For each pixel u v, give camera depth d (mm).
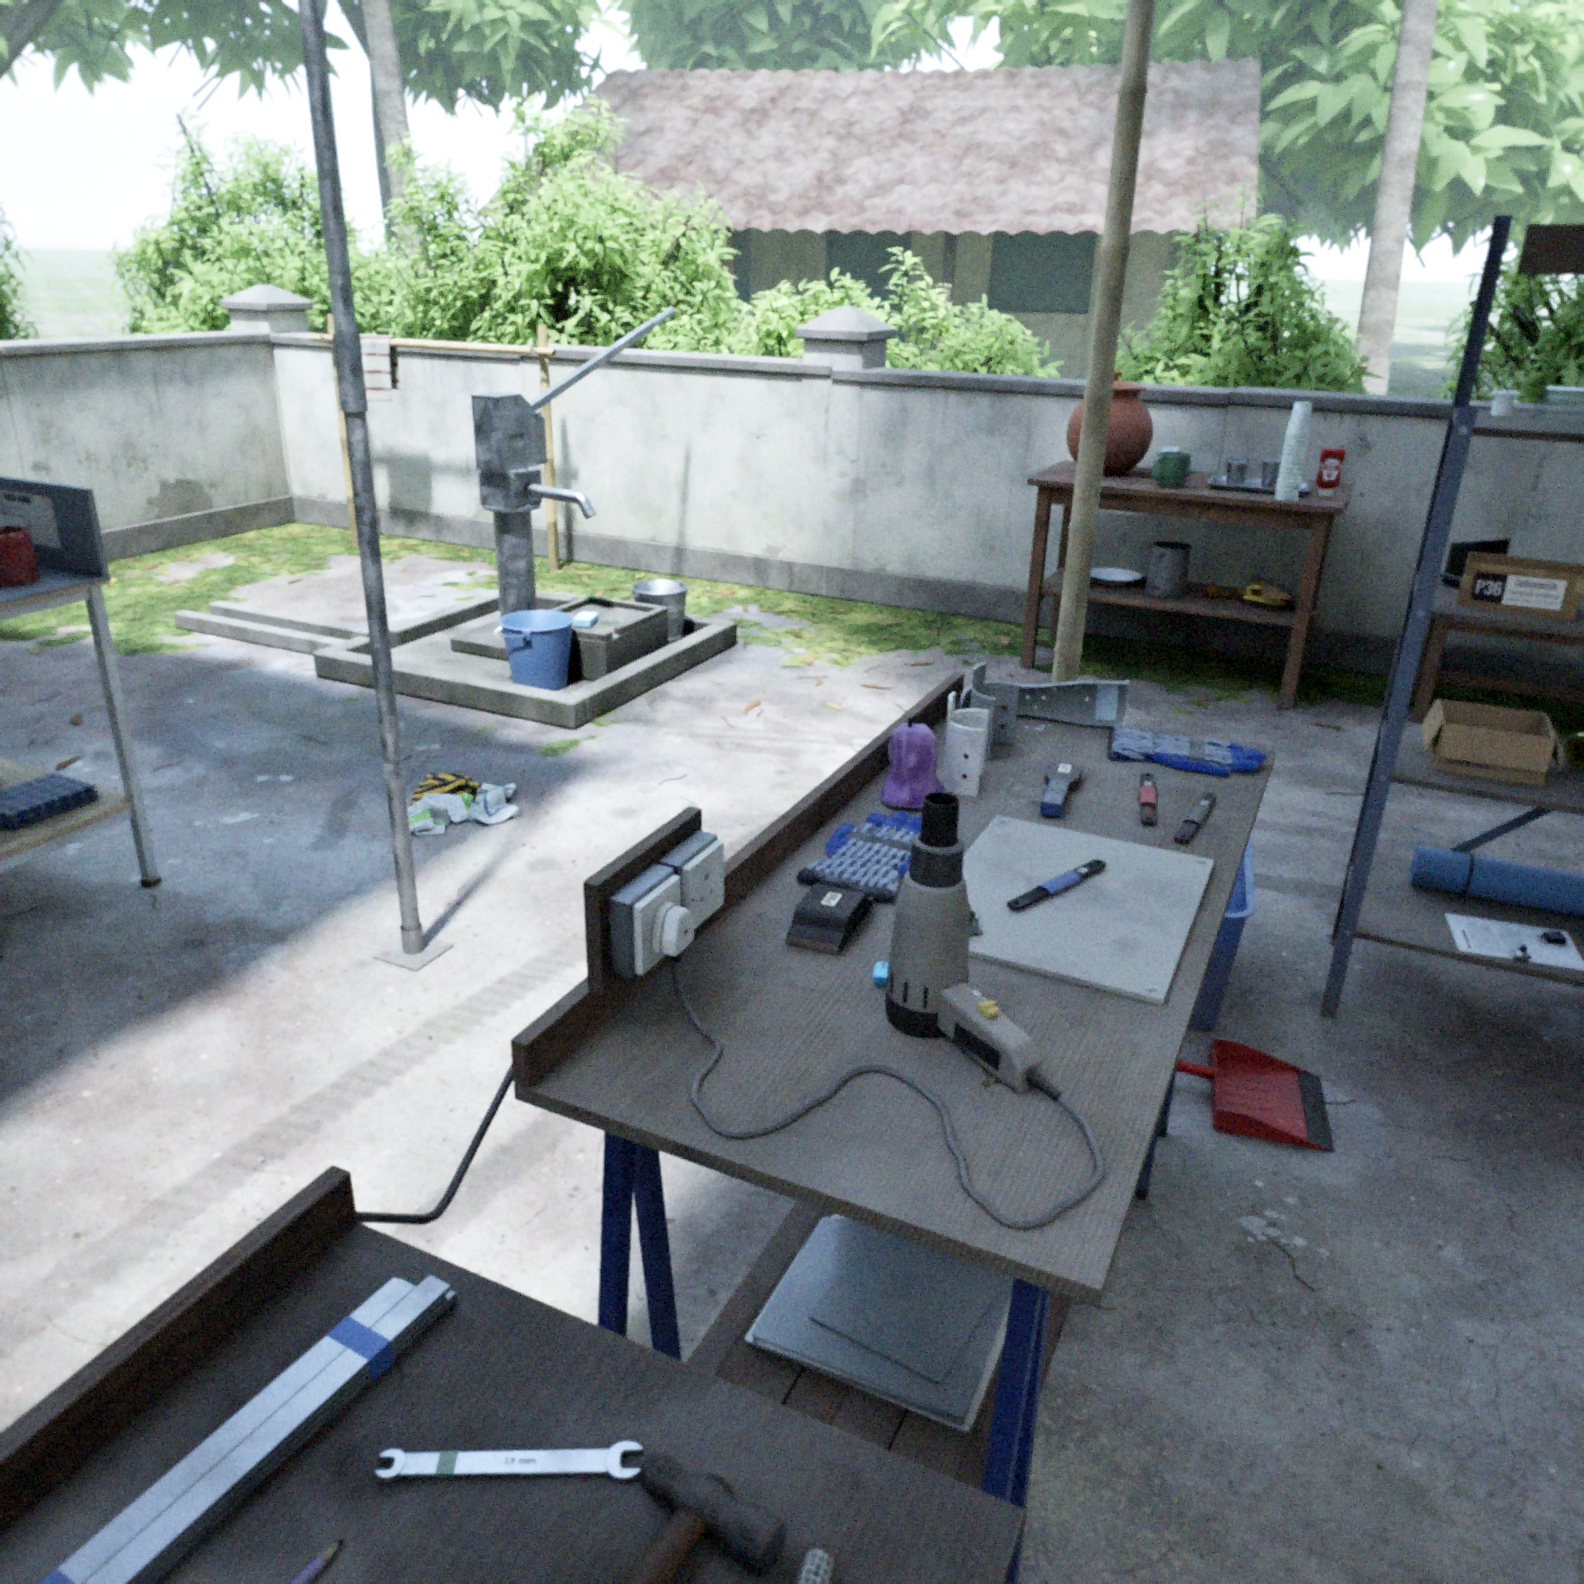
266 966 2812
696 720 4377
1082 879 1571
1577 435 2152
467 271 7671
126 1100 2361
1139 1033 1271
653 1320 1477
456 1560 722
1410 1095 2464
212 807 3605
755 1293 1639
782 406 5786
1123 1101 1167
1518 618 2310
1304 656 4990
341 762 3944
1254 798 1847
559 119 7898
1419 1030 2677
